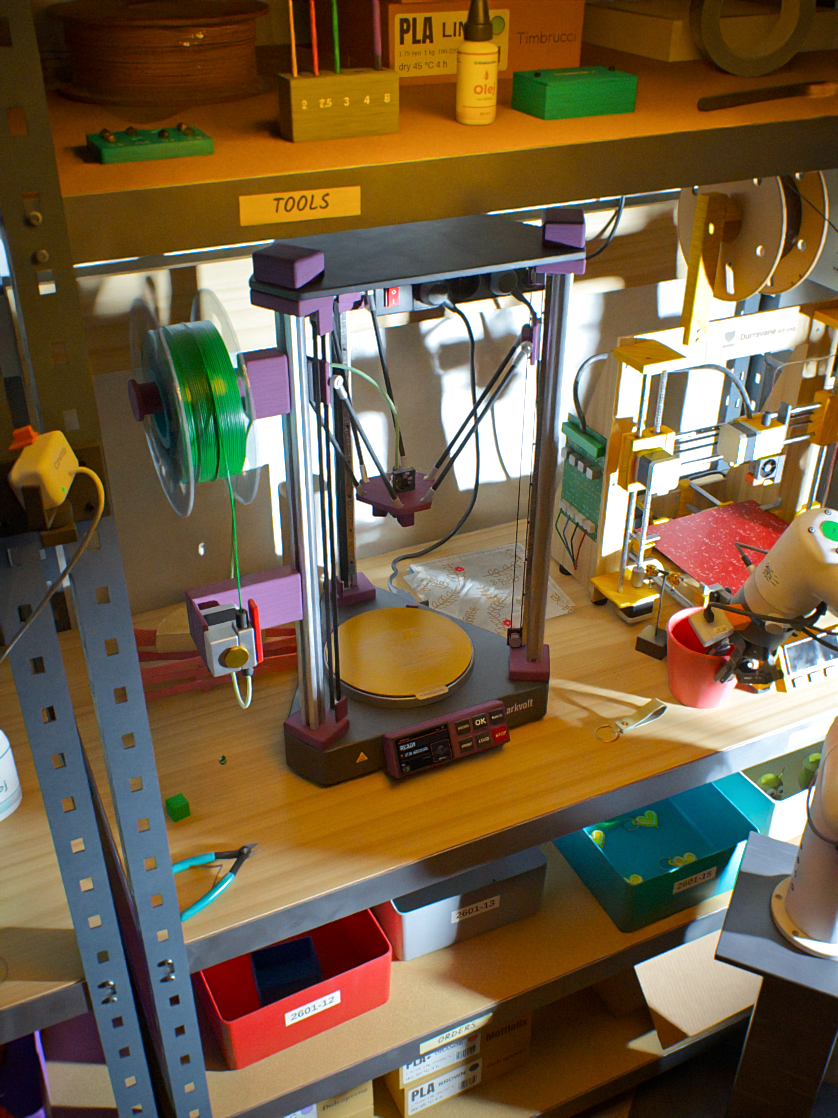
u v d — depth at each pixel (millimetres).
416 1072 1538
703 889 1520
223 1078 1315
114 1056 1135
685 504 1786
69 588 1542
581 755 1338
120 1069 1148
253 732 1370
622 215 1598
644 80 1093
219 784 1293
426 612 1452
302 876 1177
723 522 1613
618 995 1695
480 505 1790
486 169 833
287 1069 1325
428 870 1212
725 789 1660
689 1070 1779
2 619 839
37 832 1228
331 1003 1338
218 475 996
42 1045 1341
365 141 852
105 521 836
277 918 1143
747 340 1475
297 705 1318
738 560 1525
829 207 1723
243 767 1317
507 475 1784
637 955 1495
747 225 1336
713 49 1098
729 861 1511
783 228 1285
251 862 1193
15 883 1167
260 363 1006
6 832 1228
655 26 1198
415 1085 1550
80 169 771
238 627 1064
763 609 1198
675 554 1538
